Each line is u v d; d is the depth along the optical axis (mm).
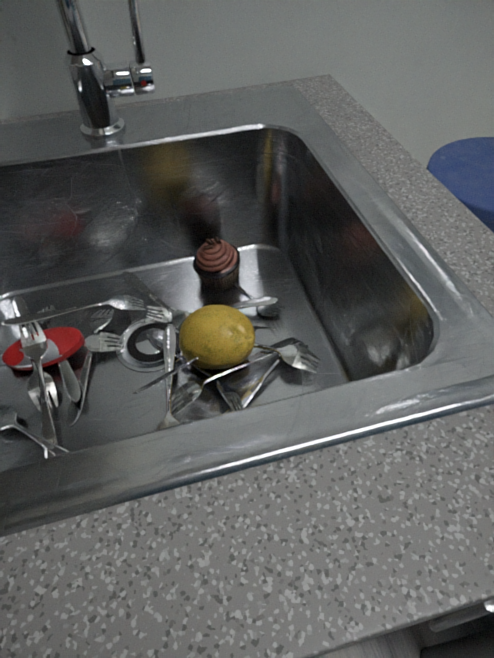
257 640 201
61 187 517
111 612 209
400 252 367
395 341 380
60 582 218
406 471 248
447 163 611
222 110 553
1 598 215
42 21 507
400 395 278
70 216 545
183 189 557
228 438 262
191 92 602
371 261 397
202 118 540
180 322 534
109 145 503
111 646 201
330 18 580
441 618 489
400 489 242
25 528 234
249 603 210
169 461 253
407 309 354
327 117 536
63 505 238
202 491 245
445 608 206
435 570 216
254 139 535
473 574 215
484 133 781
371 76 651
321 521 232
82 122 527
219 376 498
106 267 609
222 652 198
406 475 247
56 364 517
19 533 234
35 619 209
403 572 216
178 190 556
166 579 217
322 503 238
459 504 236
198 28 550
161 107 562
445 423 267
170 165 531
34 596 215
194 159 534
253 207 601
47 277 597
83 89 477
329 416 269
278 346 504
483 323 312
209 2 533
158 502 241
